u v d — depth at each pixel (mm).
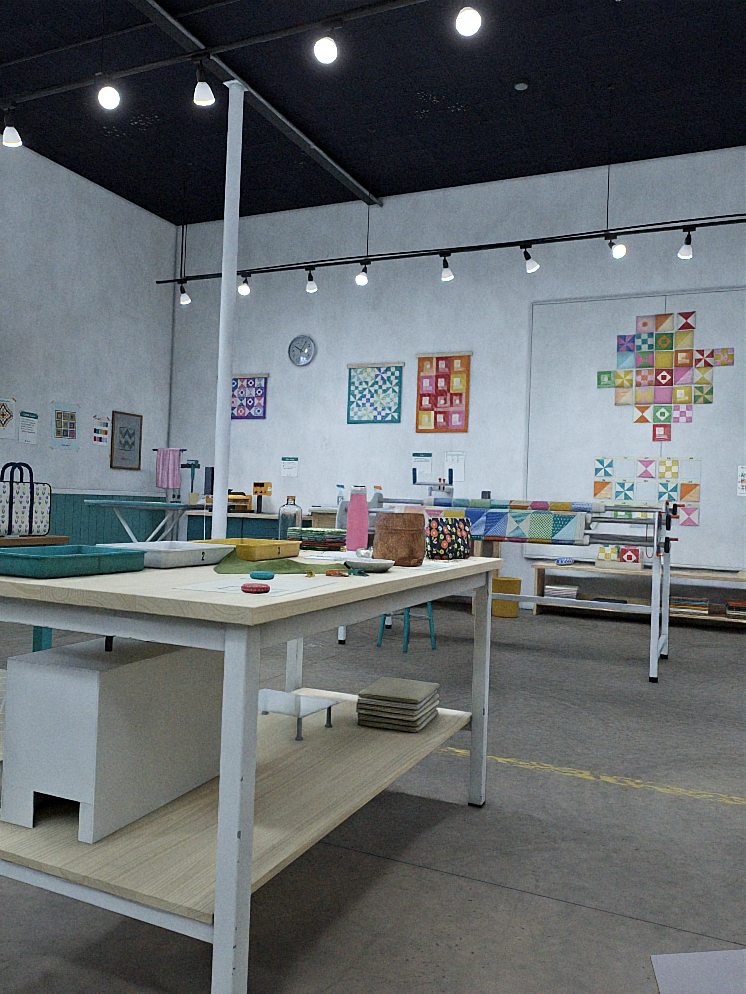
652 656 4484
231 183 5953
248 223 8997
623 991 1588
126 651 1726
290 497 2590
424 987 1577
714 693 4260
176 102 6459
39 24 5446
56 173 7741
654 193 7151
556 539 4649
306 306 8643
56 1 5183
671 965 1289
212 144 7206
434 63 5749
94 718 1528
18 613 1495
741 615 6429
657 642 4476
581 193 7426
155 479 9191
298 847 1541
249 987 1556
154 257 9074
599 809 2549
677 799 2663
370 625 6171
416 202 8131
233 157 5957
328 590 1494
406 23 5282
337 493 8413
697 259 6981
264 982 1574
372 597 1644
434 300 8015
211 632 1309
